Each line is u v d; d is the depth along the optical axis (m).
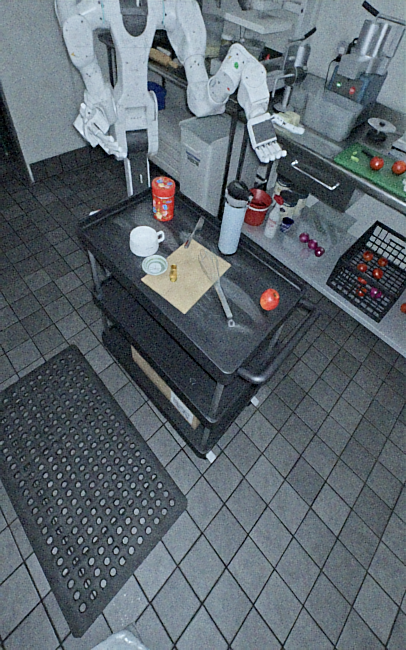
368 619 1.276
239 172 2.130
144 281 1.088
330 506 1.509
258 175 2.784
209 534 1.389
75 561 1.286
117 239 1.208
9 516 1.350
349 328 2.191
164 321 1.010
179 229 1.286
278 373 1.914
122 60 1.220
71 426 1.587
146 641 1.170
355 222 2.408
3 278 2.124
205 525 1.408
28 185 2.779
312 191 1.763
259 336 1.006
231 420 1.493
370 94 1.756
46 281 2.148
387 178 1.535
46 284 2.135
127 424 1.623
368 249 2.317
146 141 1.498
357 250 2.269
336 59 1.962
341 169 1.582
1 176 2.816
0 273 2.147
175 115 2.853
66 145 2.855
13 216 2.512
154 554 1.327
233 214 1.074
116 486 1.450
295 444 1.668
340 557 1.390
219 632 1.206
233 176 2.477
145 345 1.331
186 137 2.202
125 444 1.562
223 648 1.180
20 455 1.483
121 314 1.414
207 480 1.519
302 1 1.884
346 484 1.576
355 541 1.433
